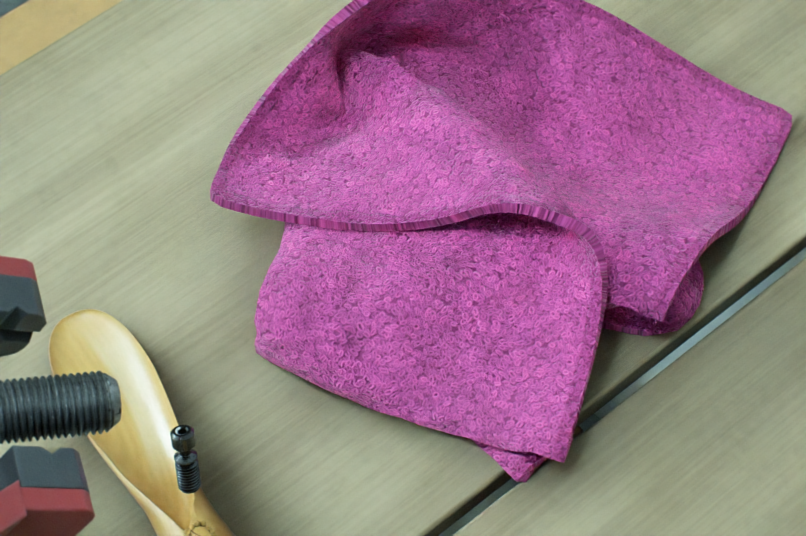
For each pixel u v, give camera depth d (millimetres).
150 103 710
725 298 651
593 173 675
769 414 623
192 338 649
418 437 624
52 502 347
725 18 722
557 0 684
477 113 694
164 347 648
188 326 652
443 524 610
